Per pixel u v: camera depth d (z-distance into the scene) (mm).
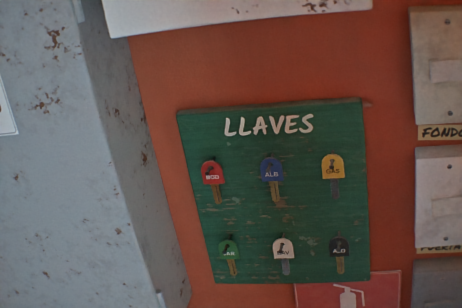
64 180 546
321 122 563
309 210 617
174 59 580
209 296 734
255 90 579
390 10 508
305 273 662
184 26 435
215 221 651
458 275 600
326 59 546
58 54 478
